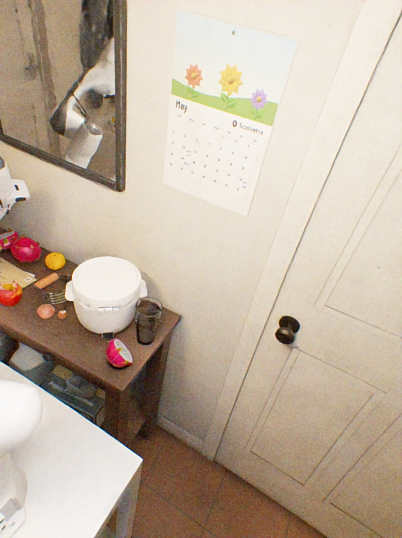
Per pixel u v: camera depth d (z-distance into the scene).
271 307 1.105
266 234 1.001
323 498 1.481
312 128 0.816
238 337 1.262
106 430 1.293
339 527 1.524
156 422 1.820
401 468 1.205
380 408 1.121
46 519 0.825
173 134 0.975
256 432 1.472
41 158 1.261
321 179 0.845
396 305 0.929
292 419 1.335
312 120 0.808
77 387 1.503
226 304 1.208
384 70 0.709
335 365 1.116
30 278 1.347
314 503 1.526
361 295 0.957
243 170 0.933
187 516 1.573
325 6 0.711
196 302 1.271
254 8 0.761
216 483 1.680
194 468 1.711
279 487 1.592
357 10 0.694
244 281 1.122
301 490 1.526
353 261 0.919
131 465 0.922
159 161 1.043
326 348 1.098
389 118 0.741
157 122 0.984
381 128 0.754
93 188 1.220
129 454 0.940
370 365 1.057
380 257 0.884
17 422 0.596
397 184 0.791
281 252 0.990
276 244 0.985
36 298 1.286
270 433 1.438
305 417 1.297
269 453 1.506
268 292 1.081
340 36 0.721
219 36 0.810
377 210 0.834
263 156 0.891
